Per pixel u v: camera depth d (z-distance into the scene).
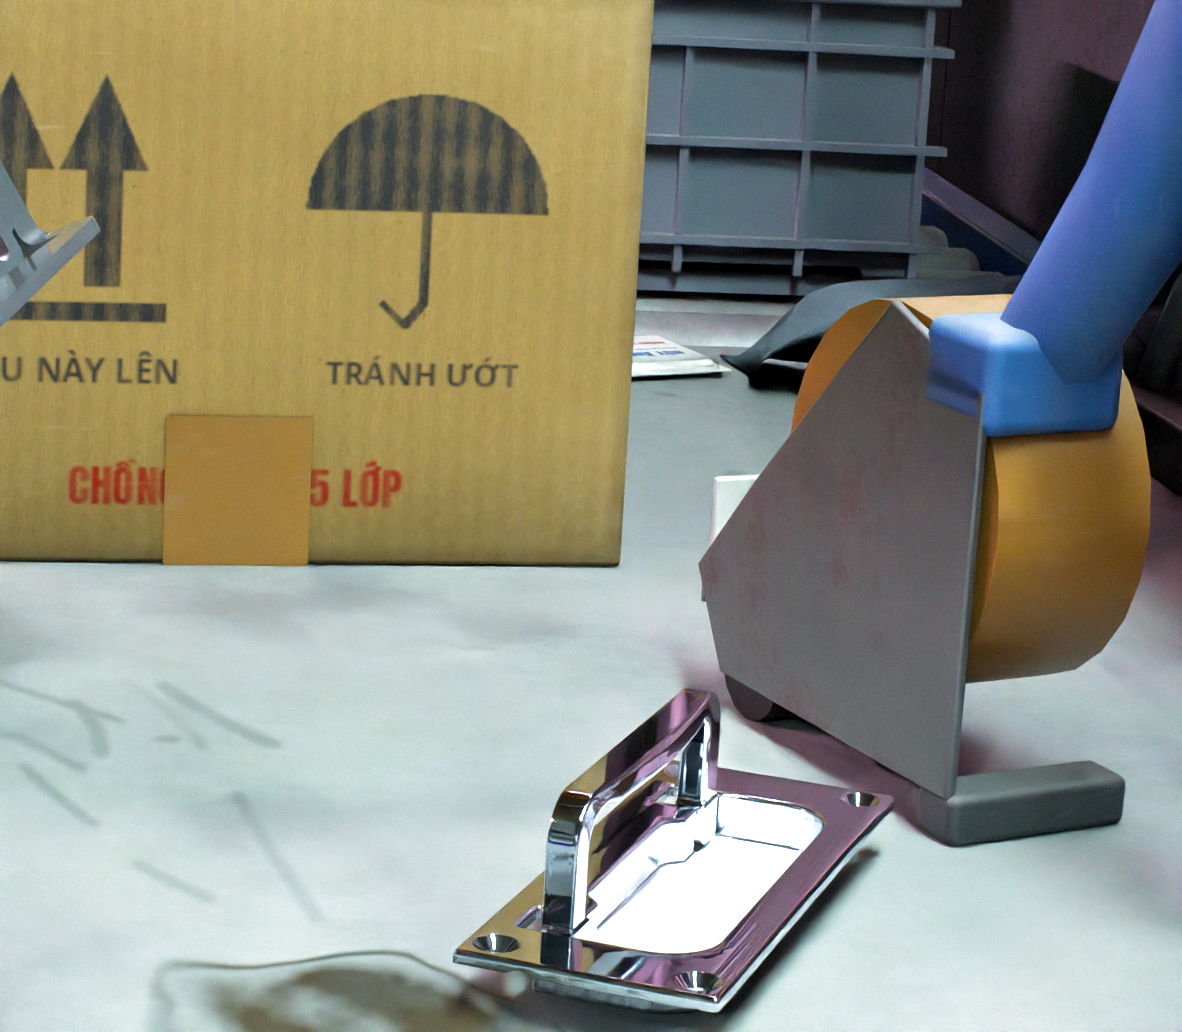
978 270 1.775
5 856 0.780
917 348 0.823
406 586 1.041
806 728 0.919
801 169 1.578
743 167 1.582
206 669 0.941
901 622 0.838
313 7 1.012
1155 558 1.132
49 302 1.021
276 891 0.770
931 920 0.776
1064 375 0.803
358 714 0.908
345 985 0.714
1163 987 0.740
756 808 0.807
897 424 0.834
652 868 0.784
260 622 0.991
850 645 0.862
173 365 1.034
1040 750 0.911
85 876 0.771
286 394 1.043
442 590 1.039
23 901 0.752
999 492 0.804
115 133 1.011
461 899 0.772
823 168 1.588
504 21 1.024
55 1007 0.692
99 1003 0.696
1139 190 0.758
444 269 1.042
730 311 1.605
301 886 0.774
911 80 1.582
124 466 1.039
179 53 1.008
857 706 0.860
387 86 1.023
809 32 1.564
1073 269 0.781
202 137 1.016
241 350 1.036
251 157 1.021
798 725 0.921
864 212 1.596
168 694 0.915
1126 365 1.302
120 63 1.005
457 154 1.033
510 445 1.061
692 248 1.590
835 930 0.766
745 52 1.568
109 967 0.717
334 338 1.041
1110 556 0.824
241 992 0.708
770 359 1.443
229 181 1.022
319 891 0.771
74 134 1.009
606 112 1.038
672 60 1.564
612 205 1.046
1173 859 0.827
